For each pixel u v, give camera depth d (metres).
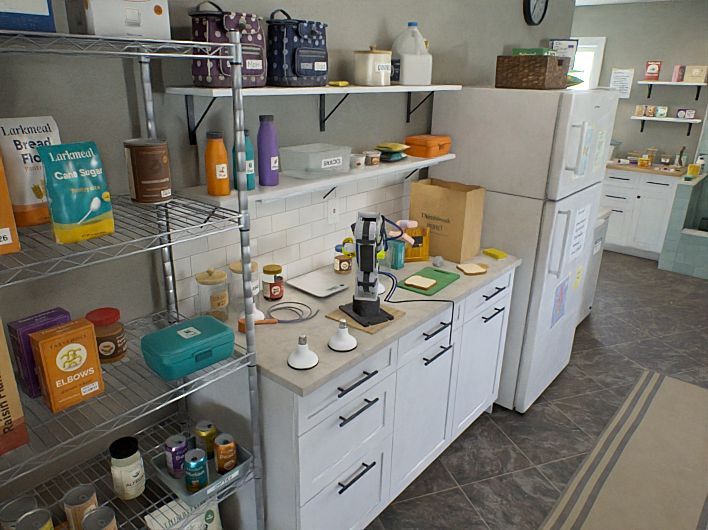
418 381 2.074
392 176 2.609
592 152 2.620
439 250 2.489
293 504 1.656
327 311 1.932
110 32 1.107
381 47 2.327
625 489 2.350
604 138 2.718
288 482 1.642
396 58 2.267
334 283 2.139
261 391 1.610
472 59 2.948
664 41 5.156
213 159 1.591
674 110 5.247
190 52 1.637
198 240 1.816
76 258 1.519
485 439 2.659
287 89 1.660
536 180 2.427
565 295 2.863
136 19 1.135
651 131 5.422
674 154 5.342
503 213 2.575
